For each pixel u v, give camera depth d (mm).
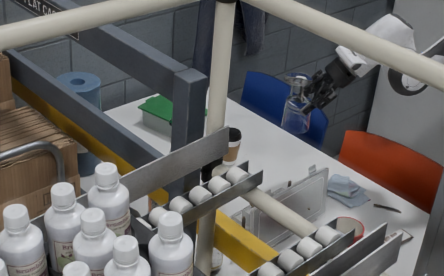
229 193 1085
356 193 2066
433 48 1771
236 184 1087
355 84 3456
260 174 1119
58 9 1385
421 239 1935
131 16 915
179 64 1197
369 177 2281
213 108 1118
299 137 2456
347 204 2029
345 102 3468
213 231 1256
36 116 1556
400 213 2027
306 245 972
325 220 1975
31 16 2075
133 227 938
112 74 2383
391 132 3534
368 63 1848
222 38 1053
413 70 821
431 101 3304
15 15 2038
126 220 895
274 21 2829
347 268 936
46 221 841
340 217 1834
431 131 3357
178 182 1261
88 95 1932
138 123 2338
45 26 835
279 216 1084
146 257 923
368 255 905
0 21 2015
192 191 1064
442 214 1094
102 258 801
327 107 3379
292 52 3000
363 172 2287
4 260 813
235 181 1096
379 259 929
